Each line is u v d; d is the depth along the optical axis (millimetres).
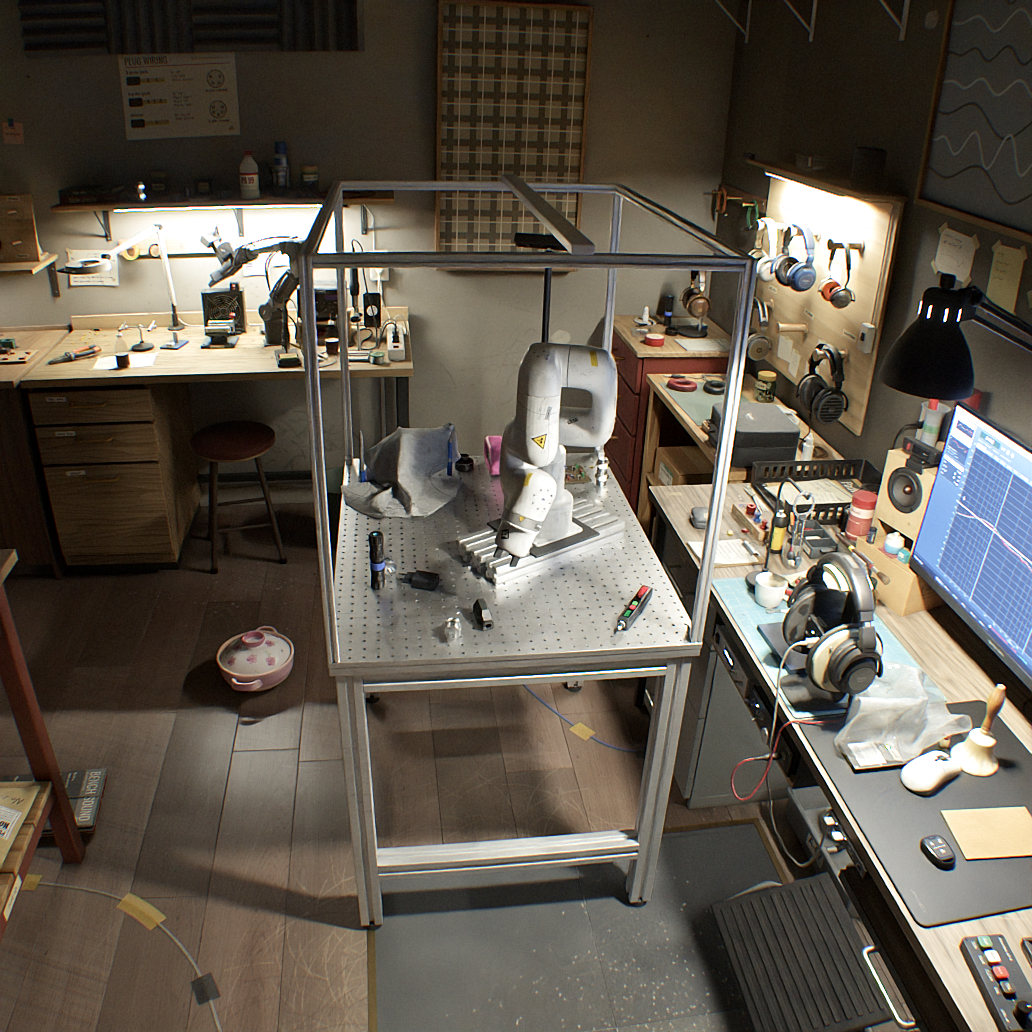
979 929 1129
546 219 1496
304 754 2440
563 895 2045
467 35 3026
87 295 3289
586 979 1840
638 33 3158
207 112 3063
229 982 1785
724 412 1465
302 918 1949
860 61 2355
